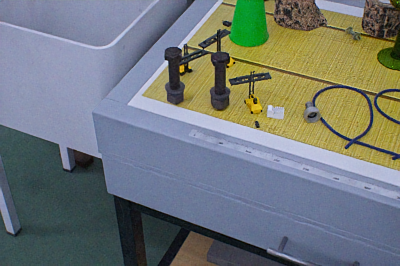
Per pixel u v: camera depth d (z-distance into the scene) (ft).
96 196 6.761
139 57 4.382
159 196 3.885
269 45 4.134
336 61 3.979
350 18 4.369
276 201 3.424
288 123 3.530
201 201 3.725
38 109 4.679
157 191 3.862
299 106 3.643
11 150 7.350
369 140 3.407
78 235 6.357
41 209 6.636
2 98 4.801
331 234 3.390
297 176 3.230
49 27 5.794
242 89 3.778
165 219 4.107
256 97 3.666
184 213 3.879
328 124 3.490
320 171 3.242
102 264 6.076
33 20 5.756
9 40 4.264
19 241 6.314
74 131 4.661
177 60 3.445
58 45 4.063
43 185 6.904
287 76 3.868
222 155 3.387
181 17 4.442
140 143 3.641
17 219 6.298
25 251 6.217
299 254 3.622
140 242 4.528
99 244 6.263
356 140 3.384
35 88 4.511
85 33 5.632
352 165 3.273
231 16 4.424
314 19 4.258
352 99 3.682
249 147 3.393
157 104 3.697
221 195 3.610
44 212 6.603
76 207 6.647
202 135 3.476
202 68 3.953
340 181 3.185
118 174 3.935
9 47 4.318
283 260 3.813
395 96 3.694
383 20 4.076
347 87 3.748
